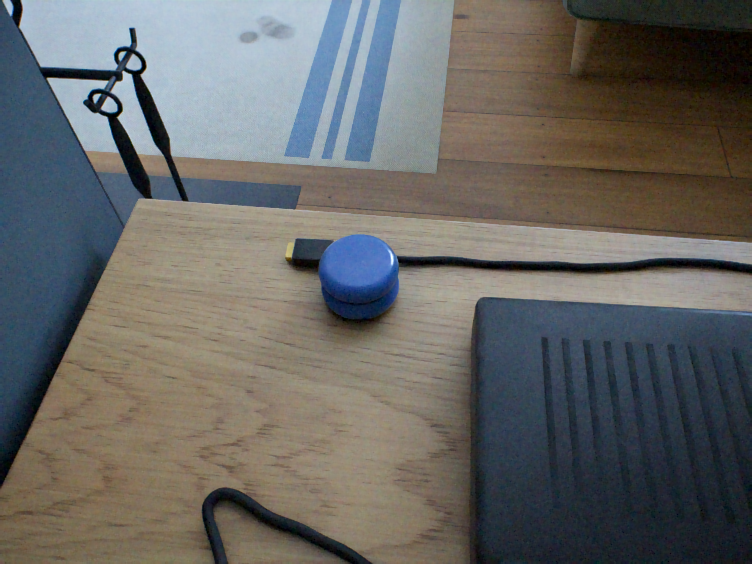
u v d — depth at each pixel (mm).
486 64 1432
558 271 464
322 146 1281
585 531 315
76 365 430
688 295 448
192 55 1478
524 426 348
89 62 1474
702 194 1179
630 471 332
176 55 1480
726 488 325
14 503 377
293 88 1393
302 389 414
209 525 359
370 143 1281
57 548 361
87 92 1409
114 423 405
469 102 1356
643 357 371
